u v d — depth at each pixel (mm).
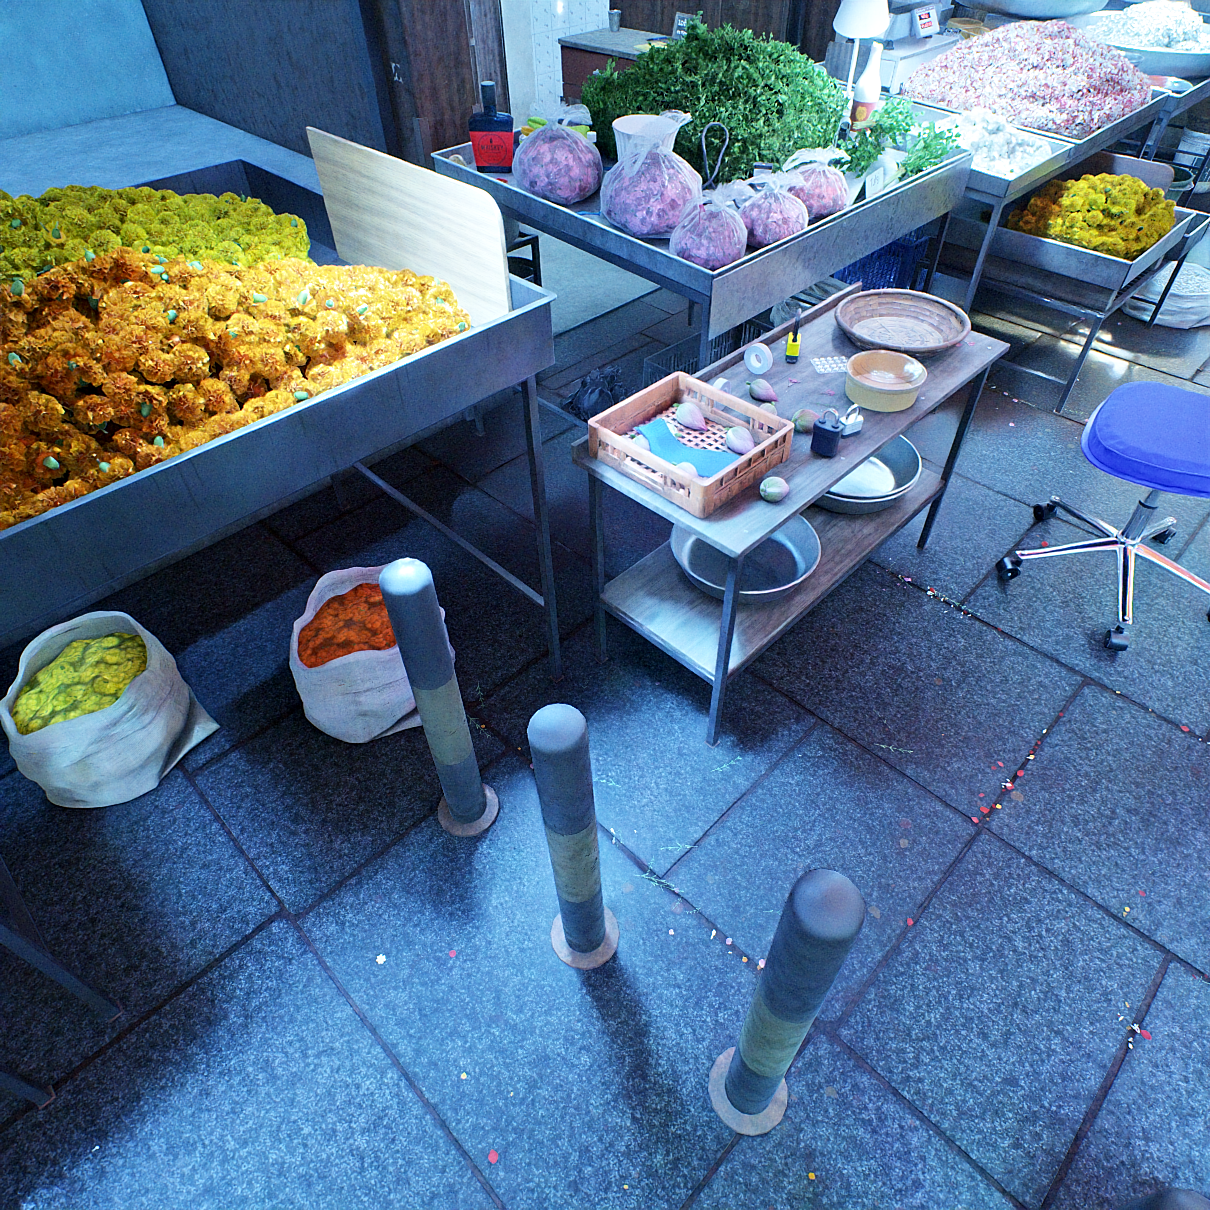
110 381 1081
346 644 1979
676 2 4009
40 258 1387
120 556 1094
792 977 994
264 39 2741
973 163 2605
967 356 2029
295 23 2564
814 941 906
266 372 1210
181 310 1153
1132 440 2024
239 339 1179
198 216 1599
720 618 1978
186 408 1140
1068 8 3776
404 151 2506
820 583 2063
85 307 1179
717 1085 1484
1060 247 2804
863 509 2214
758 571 2094
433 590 1378
